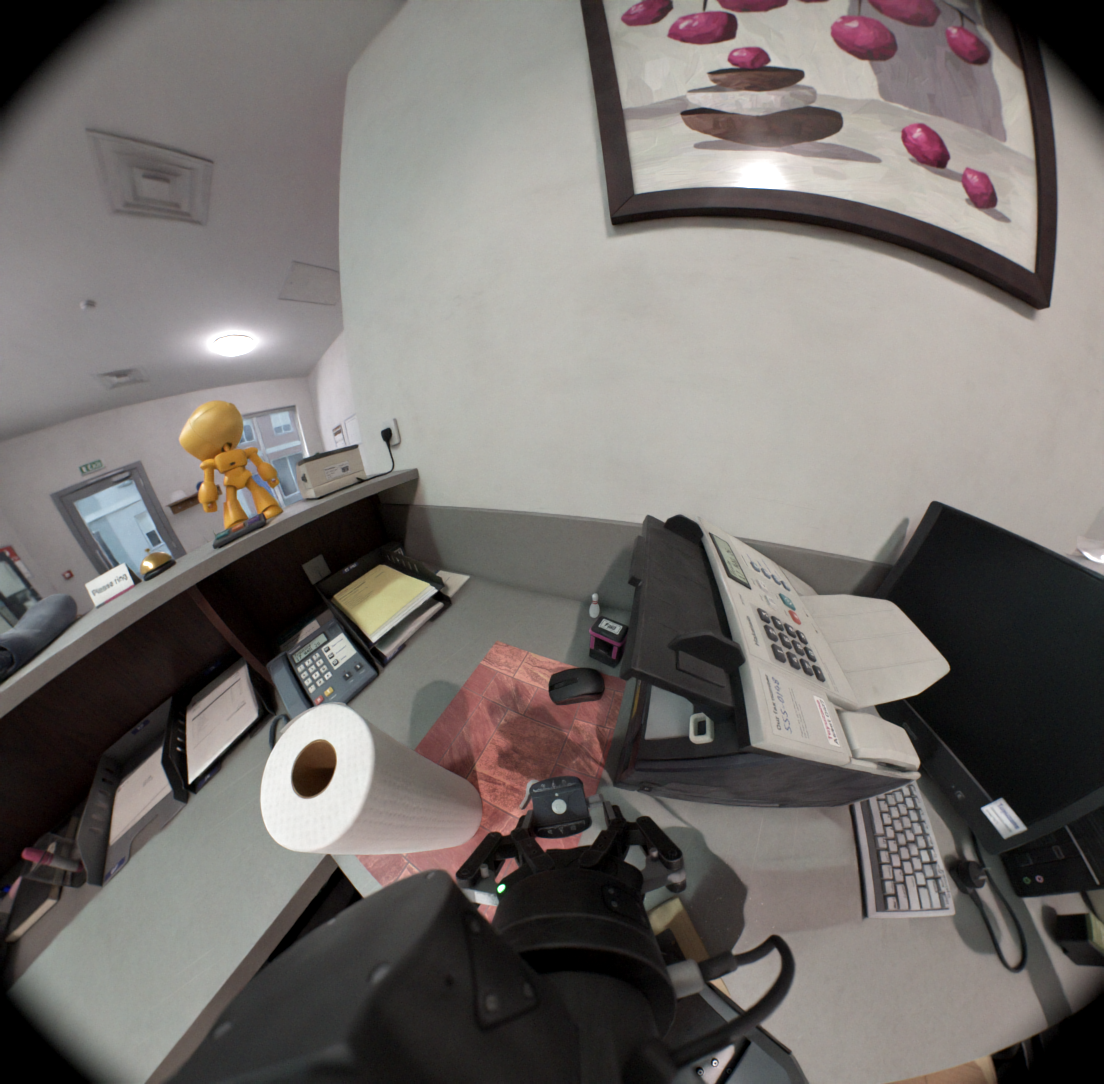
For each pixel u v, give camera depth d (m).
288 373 1.996
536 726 0.333
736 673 0.136
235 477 0.281
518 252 0.263
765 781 0.106
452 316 0.373
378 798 0.083
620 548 0.490
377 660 0.410
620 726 0.322
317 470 0.431
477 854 0.080
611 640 0.391
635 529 0.456
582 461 0.452
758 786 0.114
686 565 0.256
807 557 0.320
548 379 0.392
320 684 0.320
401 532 0.811
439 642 0.501
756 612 0.181
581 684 0.368
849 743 0.077
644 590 0.197
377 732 0.123
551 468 0.485
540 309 0.321
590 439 0.424
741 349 0.240
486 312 0.351
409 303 0.378
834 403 0.202
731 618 0.172
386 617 0.470
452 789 0.172
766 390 0.253
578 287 0.279
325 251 0.608
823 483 0.268
